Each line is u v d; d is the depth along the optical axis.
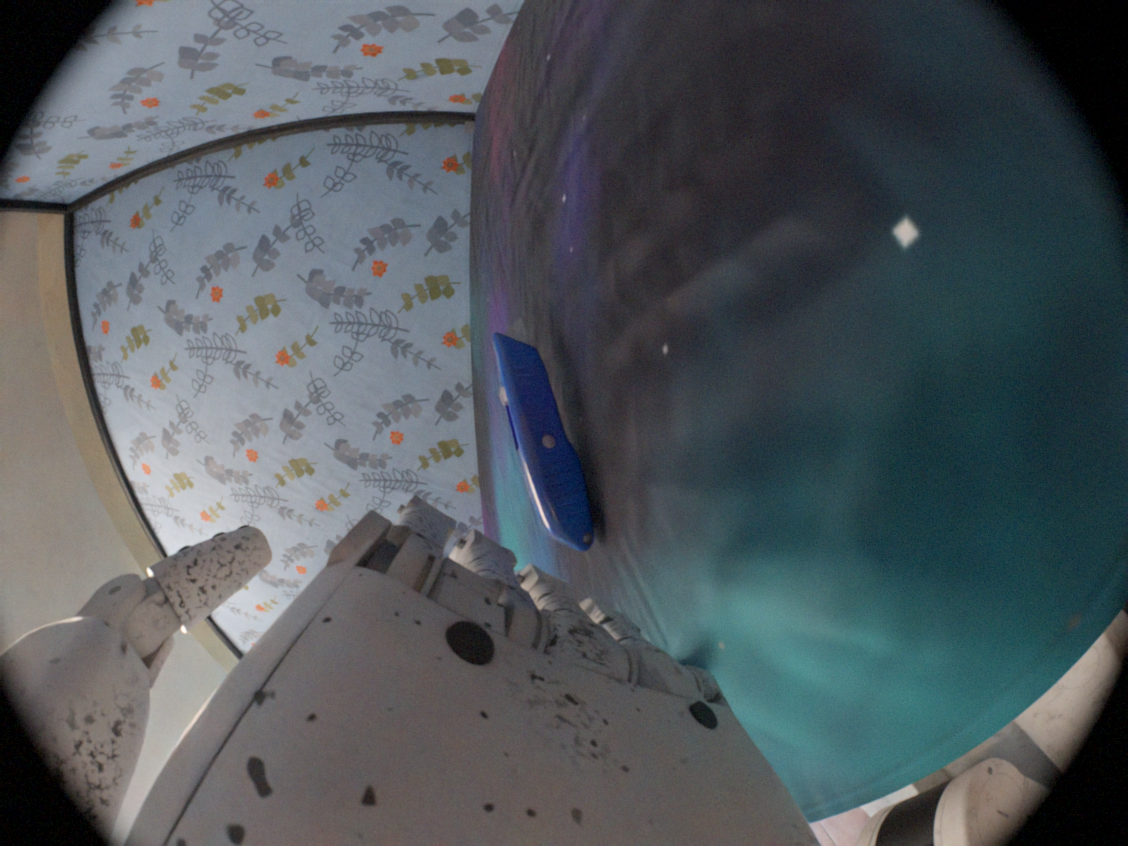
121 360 0.348
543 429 0.200
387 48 0.238
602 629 0.065
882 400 0.052
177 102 0.149
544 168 0.205
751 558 0.091
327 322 0.540
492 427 0.508
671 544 0.130
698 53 0.067
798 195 0.060
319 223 0.462
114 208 0.226
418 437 0.697
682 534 0.123
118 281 0.292
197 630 1.089
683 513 0.122
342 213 0.472
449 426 0.715
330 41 0.190
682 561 0.124
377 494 0.709
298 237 0.456
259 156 0.356
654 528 0.141
